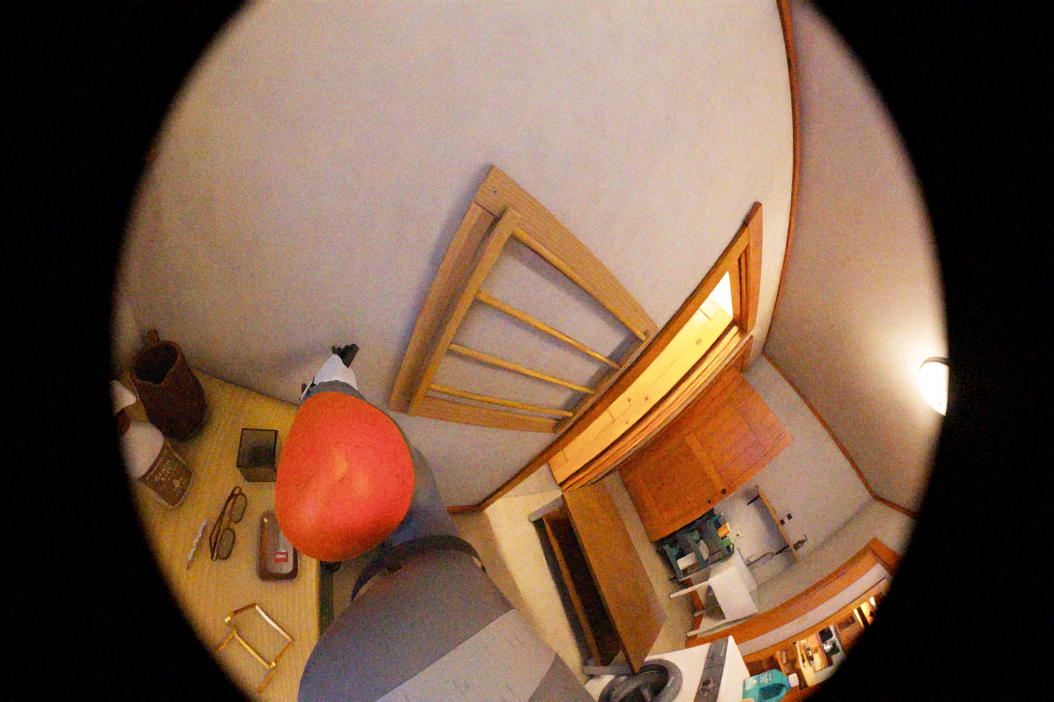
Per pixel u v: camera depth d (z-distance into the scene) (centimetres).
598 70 22.7
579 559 136.6
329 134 17.9
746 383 185.9
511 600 103.8
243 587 11.8
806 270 70.7
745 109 28.3
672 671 50.5
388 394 50.1
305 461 10.1
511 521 148.1
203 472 15.8
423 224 31.2
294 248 24.1
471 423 65.6
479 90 21.8
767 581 114.9
